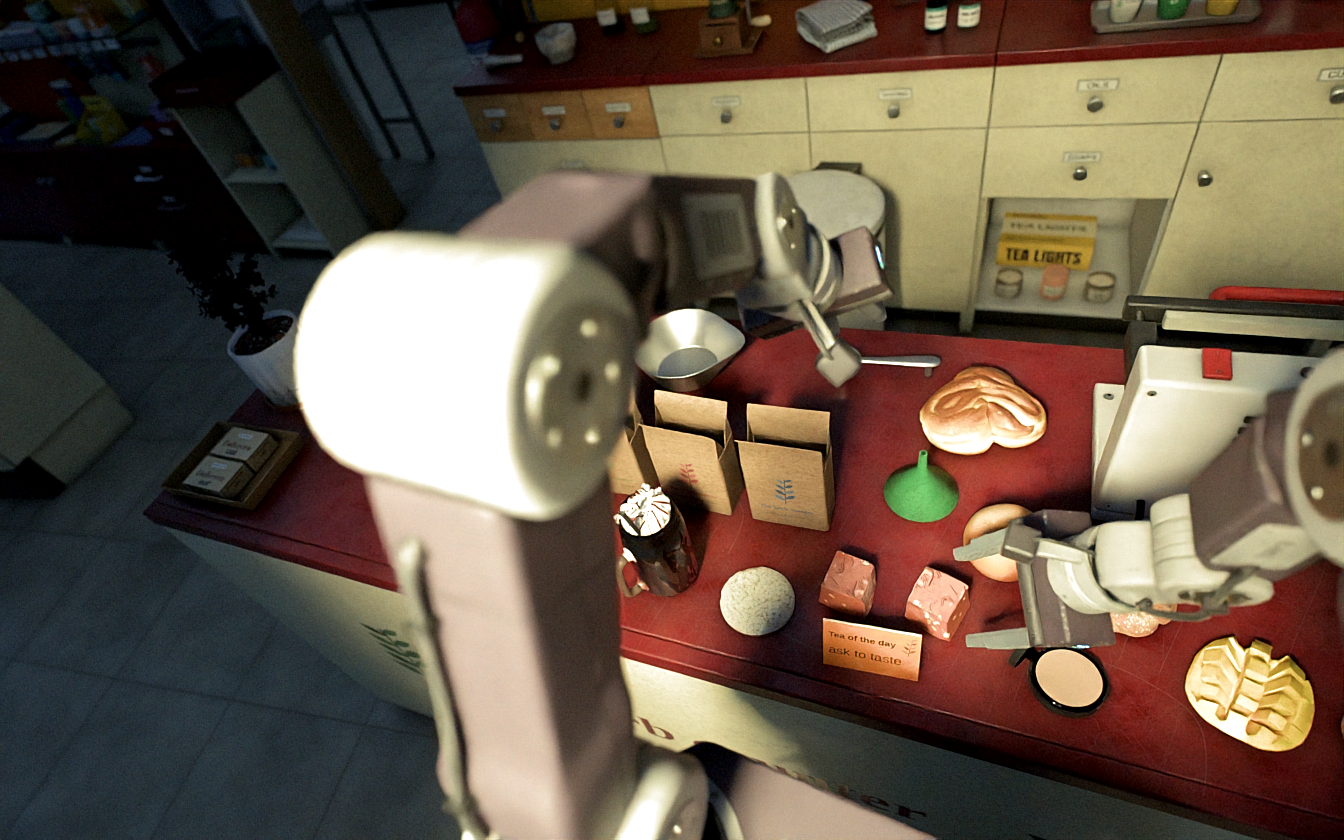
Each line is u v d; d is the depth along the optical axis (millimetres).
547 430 227
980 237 2099
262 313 1228
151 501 2705
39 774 2038
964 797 873
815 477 861
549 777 299
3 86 3949
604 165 2357
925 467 902
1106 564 557
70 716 2145
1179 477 776
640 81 2071
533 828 311
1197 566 488
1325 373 304
